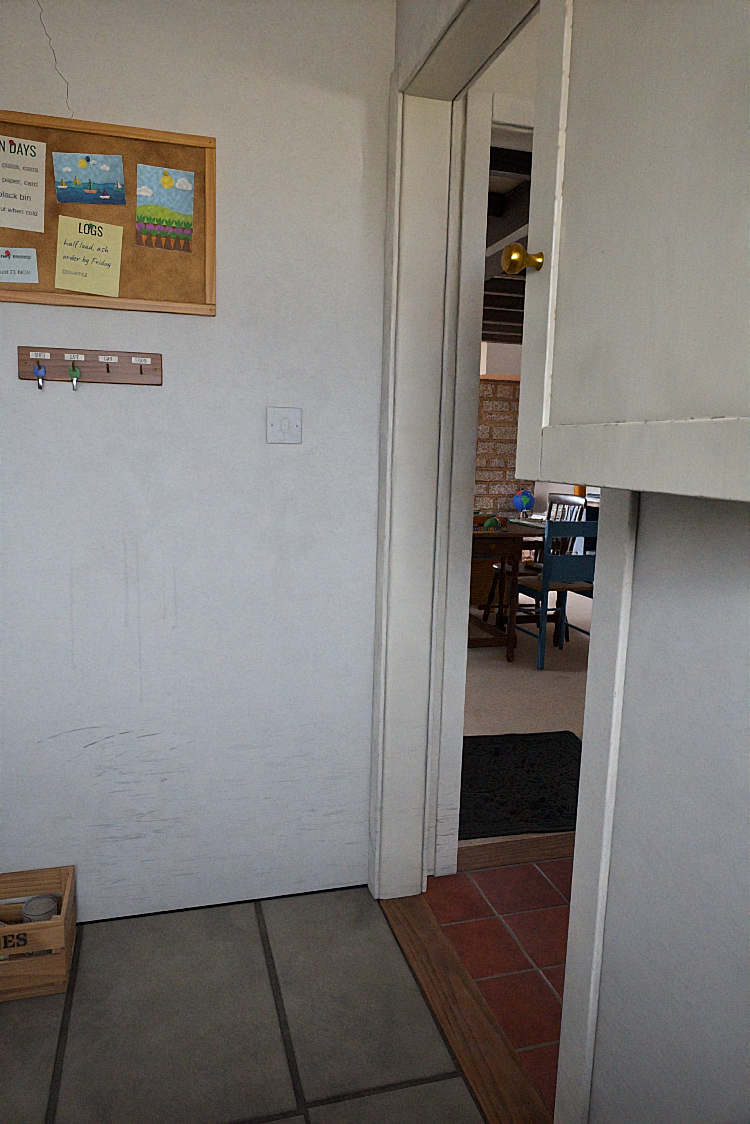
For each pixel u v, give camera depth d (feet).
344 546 6.176
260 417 5.837
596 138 2.172
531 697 11.953
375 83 5.693
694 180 1.781
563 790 8.650
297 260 5.735
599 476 2.147
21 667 5.635
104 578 5.701
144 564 5.766
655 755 2.826
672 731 2.730
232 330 5.683
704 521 2.554
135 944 5.799
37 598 5.593
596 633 3.115
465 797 8.412
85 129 5.163
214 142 5.397
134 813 6.035
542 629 13.365
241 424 5.805
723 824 2.486
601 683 3.085
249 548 5.966
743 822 2.400
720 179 1.699
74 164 5.192
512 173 8.736
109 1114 4.313
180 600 5.881
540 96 2.434
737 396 1.662
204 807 6.186
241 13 5.370
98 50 5.163
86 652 5.747
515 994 5.373
